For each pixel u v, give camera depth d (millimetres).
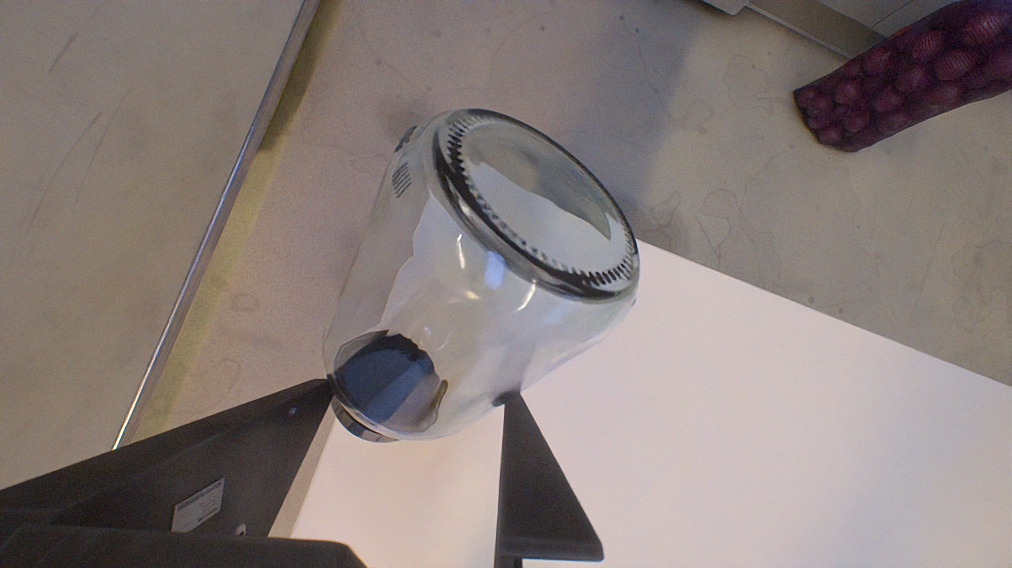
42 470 616
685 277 316
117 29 497
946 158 1289
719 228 1146
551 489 83
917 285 1253
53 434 611
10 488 70
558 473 91
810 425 329
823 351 334
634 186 1107
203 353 916
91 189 534
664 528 305
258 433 115
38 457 601
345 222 977
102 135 524
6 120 423
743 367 321
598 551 65
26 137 445
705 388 315
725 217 1151
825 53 1228
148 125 582
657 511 305
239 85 731
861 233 1226
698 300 317
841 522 331
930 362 352
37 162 463
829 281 1201
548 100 1075
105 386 675
